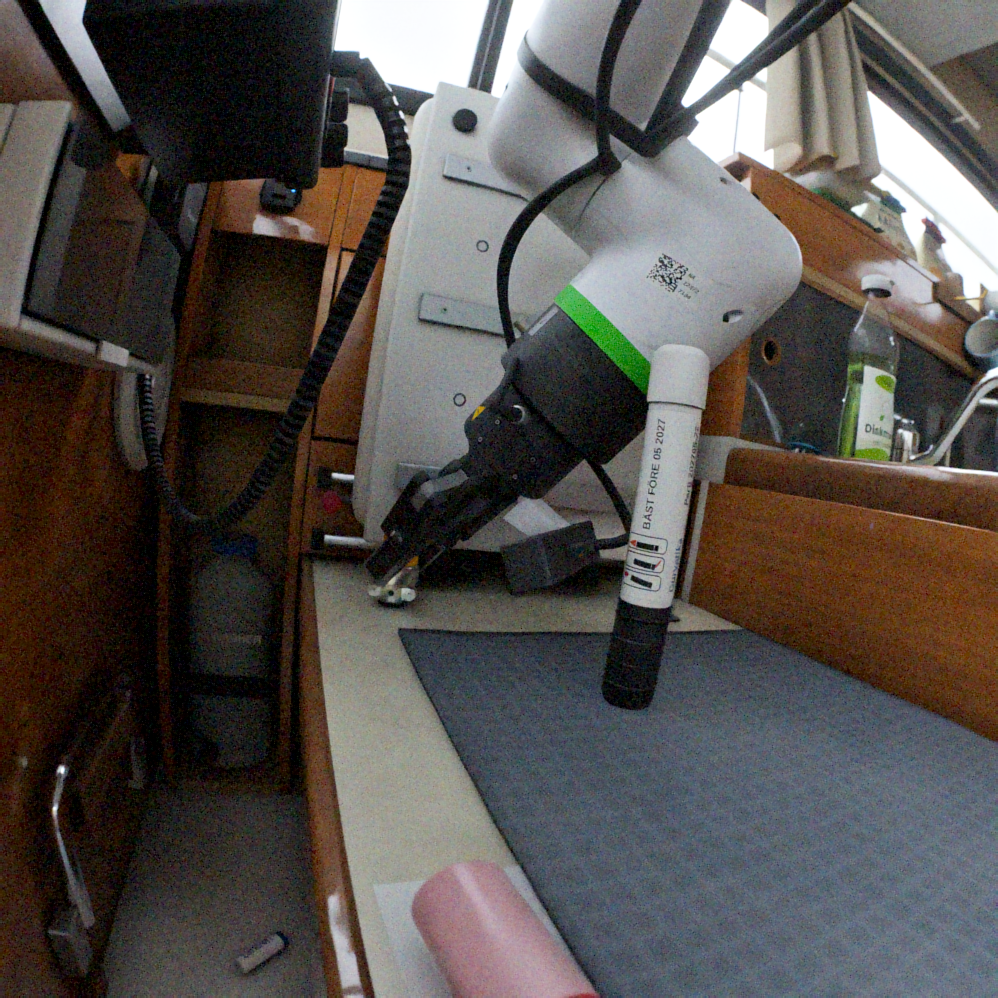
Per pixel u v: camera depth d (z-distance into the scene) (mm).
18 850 198
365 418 471
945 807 183
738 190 284
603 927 128
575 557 366
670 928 128
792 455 506
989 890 125
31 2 119
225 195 459
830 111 655
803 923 127
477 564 491
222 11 136
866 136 639
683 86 233
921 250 836
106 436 356
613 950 119
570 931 125
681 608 539
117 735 337
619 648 285
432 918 110
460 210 443
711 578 543
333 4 142
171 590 509
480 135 438
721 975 109
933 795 195
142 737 482
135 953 294
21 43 128
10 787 203
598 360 310
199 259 461
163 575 490
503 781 201
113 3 119
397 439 454
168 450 478
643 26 223
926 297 702
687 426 270
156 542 539
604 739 248
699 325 296
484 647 354
